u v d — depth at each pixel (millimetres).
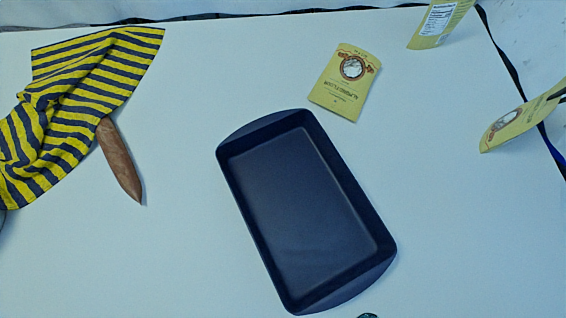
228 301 541
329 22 835
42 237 580
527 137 695
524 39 738
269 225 595
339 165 602
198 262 567
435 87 749
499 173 656
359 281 494
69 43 778
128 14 815
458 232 601
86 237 582
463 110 723
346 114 695
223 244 582
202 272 560
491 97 740
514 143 688
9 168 592
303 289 549
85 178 632
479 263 577
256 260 571
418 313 540
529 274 571
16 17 774
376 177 646
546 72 685
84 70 723
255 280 557
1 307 530
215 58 773
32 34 794
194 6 811
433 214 615
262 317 532
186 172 642
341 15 847
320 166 650
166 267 563
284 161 653
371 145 678
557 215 620
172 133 680
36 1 727
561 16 645
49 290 542
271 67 765
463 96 740
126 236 584
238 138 603
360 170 652
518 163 667
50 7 753
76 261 564
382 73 764
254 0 796
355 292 487
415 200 627
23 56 763
